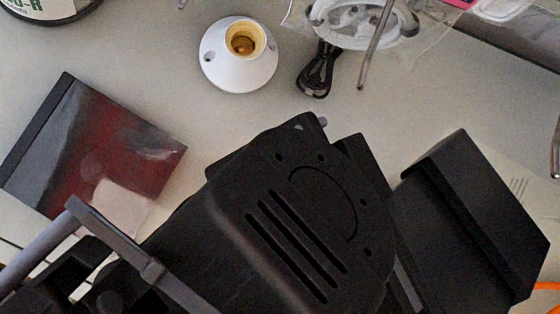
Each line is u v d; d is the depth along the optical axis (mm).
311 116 327
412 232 362
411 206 379
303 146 245
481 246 403
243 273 194
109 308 215
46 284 231
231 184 203
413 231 363
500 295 385
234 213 197
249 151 217
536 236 451
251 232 195
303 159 240
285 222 205
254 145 232
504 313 375
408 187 390
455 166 432
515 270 397
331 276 200
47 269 224
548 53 829
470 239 403
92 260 229
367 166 334
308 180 235
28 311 211
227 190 201
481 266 391
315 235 208
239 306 198
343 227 228
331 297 195
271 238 198
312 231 208
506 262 397
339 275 202
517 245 421
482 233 402
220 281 199
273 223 214
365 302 200
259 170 213
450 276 360
